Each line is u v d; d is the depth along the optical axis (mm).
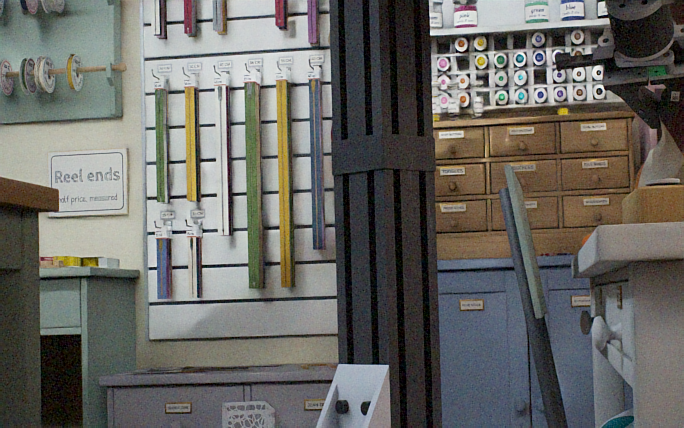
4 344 2393
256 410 3268
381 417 1014
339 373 1060
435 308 1064
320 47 4065
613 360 1630
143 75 4135
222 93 4022
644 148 3717
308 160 4041
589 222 3616
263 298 4050
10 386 2387
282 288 4032
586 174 3625
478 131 3678
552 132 3646
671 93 1232
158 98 4049
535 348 1747
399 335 1043
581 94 3816
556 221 3630
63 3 4163
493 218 3658
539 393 3477
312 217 3949
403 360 1038
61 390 4132
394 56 1052
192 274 3996
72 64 4060
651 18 1162
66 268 3681
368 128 1053
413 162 1054
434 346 1060
